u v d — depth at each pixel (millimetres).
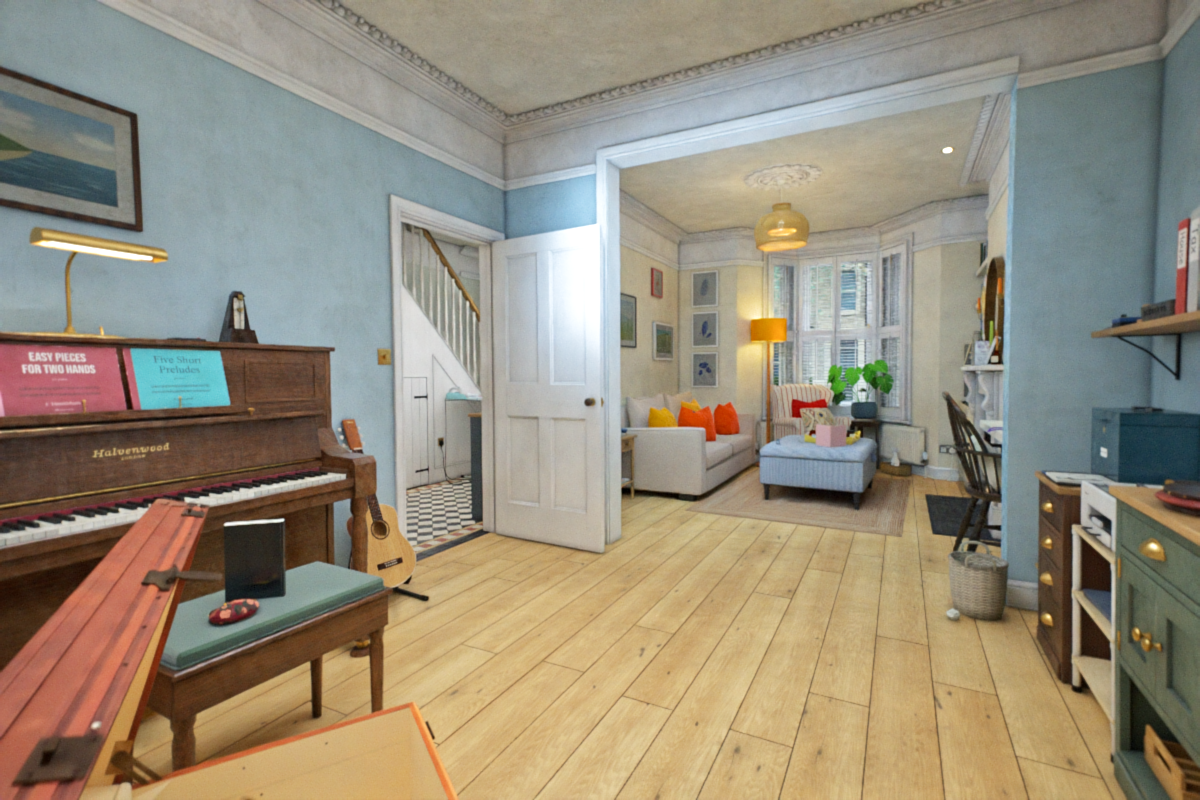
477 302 7880
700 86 3363
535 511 3833
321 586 1681
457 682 2111
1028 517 2740
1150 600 1405
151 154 2183
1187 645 1253
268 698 2028
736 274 6915
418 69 3199
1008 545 2779
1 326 1835
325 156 2821
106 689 428
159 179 2205
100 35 2053
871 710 1926
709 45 3002
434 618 2659
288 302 2655
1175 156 2349
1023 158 2705
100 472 1704
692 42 2973
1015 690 2053
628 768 1648
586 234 3550
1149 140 2509
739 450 6068
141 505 1714
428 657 2296
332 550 2458
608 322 3729
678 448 5029
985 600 2600
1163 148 2458
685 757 1693
